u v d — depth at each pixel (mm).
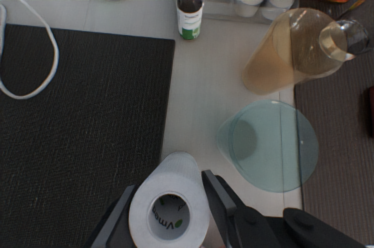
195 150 132
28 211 118
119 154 129
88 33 151
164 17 159
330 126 137
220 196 56
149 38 151
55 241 115
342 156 132
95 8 159
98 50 147
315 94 143
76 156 127
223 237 53
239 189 127
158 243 53
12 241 115
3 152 127
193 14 117
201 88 144
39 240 115
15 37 148
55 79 140
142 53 147
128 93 139
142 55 147
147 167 127
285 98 144
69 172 125
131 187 71
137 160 128
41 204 120
